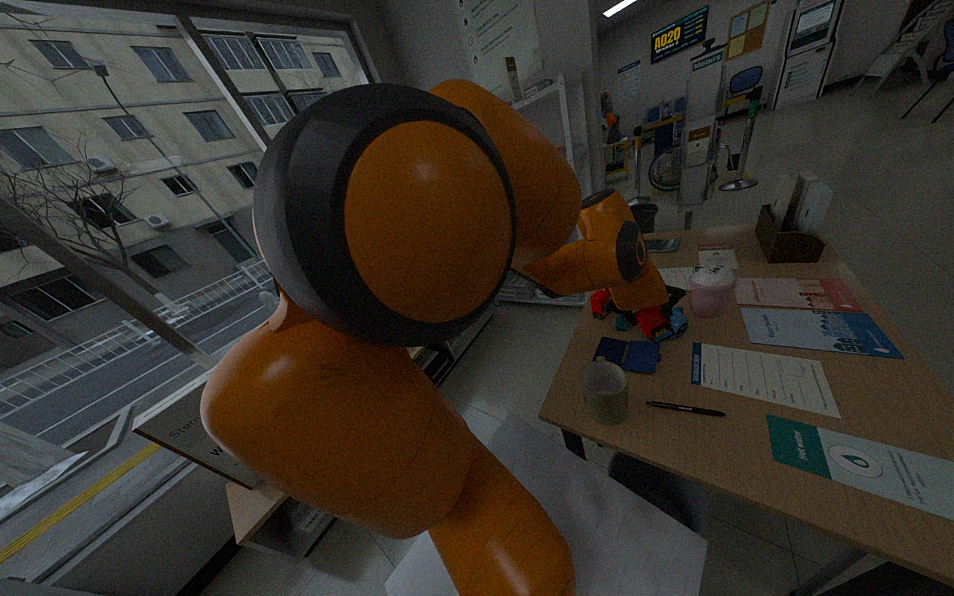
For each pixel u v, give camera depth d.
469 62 1.654
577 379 0.698
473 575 0.206
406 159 0.066
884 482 0.375
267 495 1.113
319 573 1.148
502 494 0.246
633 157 5.816
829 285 0.668
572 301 1.963
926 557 0.317
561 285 0.430
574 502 0.507
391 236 0.067
